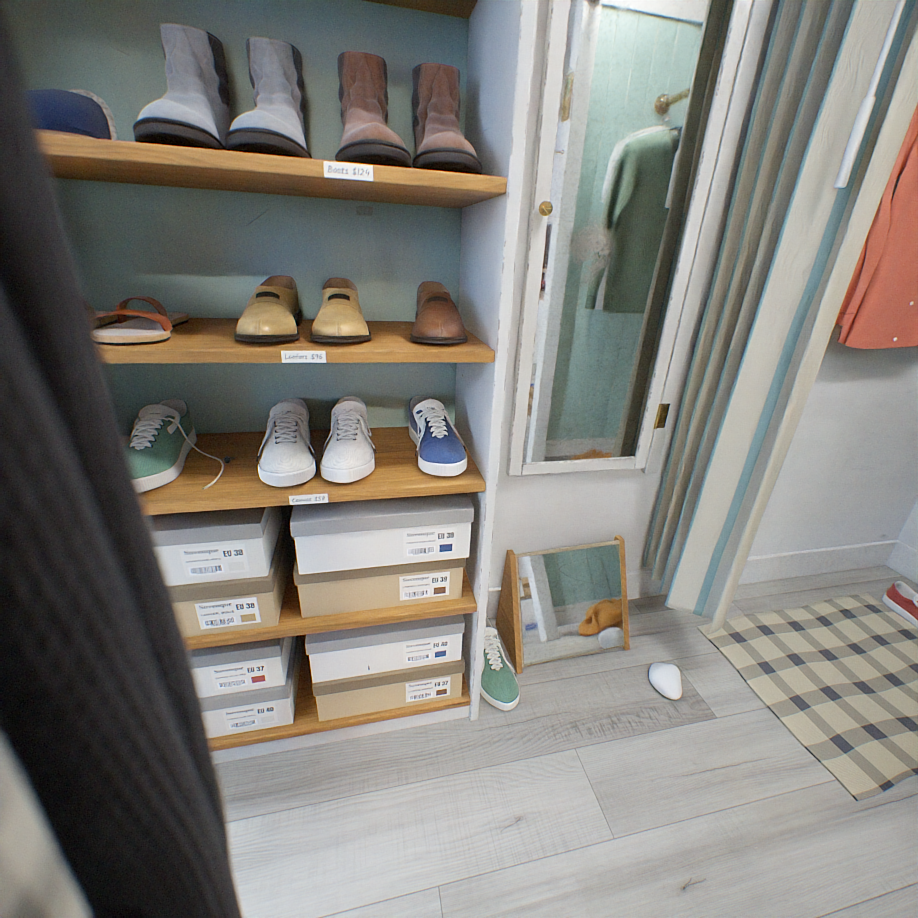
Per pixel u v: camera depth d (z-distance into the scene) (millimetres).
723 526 1122
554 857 853
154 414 814
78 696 119
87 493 111
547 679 1210
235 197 811
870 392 1389
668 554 1324
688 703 1166
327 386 986
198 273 846
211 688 908
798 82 862
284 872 813
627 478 1312
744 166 974
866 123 758
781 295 914
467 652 1078
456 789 952
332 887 797
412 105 759
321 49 754
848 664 1303
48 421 99
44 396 99
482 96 727
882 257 1110
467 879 817
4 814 89
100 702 122
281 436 809
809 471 1472
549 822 905
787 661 1302
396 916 767
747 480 1068
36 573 105
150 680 131
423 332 720
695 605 1231
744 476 1066
